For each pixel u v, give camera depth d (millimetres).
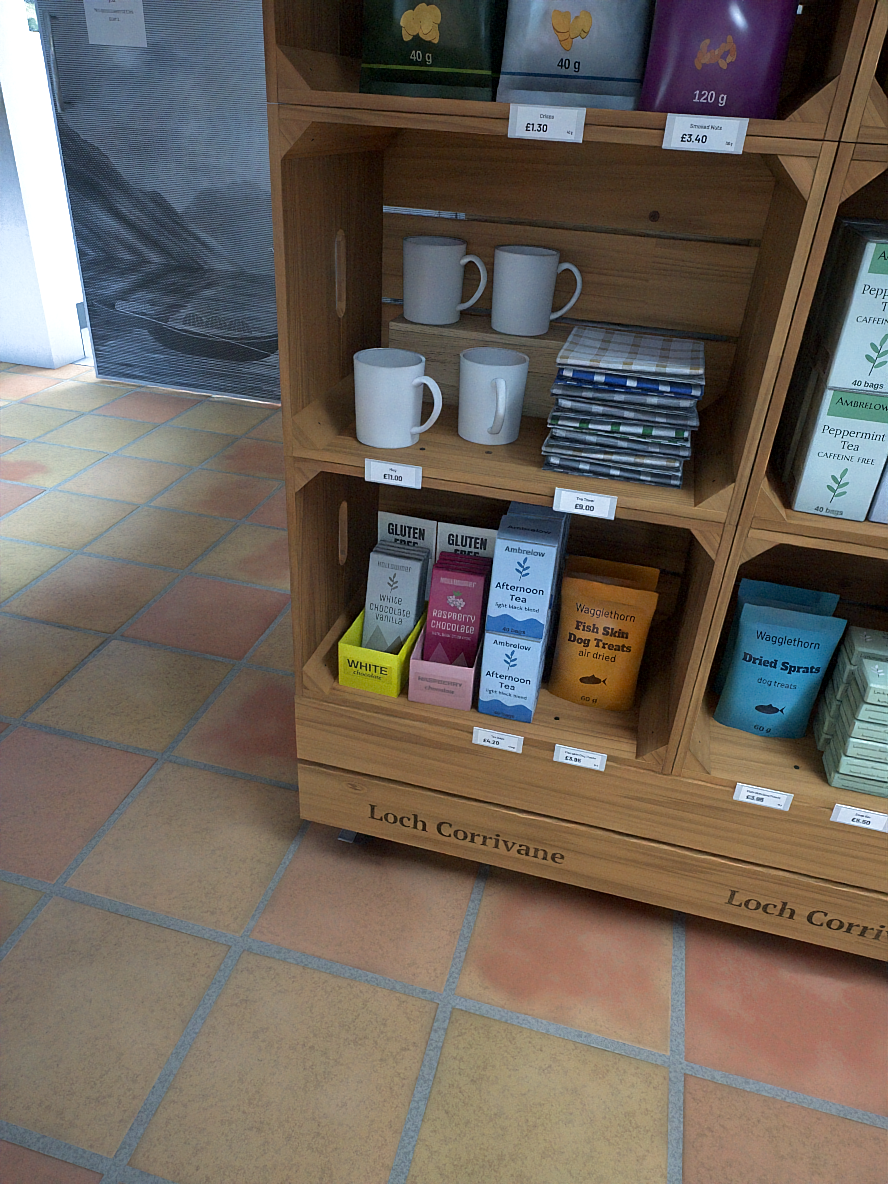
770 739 1085
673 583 1252
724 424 1000
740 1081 1041
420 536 1155
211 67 2621
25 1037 1036
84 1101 976
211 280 2970
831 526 835
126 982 1107
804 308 738
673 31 687
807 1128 995
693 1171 947
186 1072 1011
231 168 2759
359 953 1164
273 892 1247
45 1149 931
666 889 1127
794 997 1143
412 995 1116
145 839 1319
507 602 1004
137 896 1226
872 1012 1131
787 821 1019
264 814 1378
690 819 1056
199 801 1395
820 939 1101
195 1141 945
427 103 735
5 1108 964
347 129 868
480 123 732
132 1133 951
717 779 1020
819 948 1214
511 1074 1031
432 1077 1024
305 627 1088
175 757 1486
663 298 1059
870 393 785
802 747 1075
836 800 994
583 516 1236
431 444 971
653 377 843
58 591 1940
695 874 1100
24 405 3019
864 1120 1009
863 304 751
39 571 2014
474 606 1113
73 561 2064
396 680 1102
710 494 853
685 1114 1002
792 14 673
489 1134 969
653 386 846
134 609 1892
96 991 1094
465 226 1078
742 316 1046
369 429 942
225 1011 1080
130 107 2745
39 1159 921
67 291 3405
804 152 682
